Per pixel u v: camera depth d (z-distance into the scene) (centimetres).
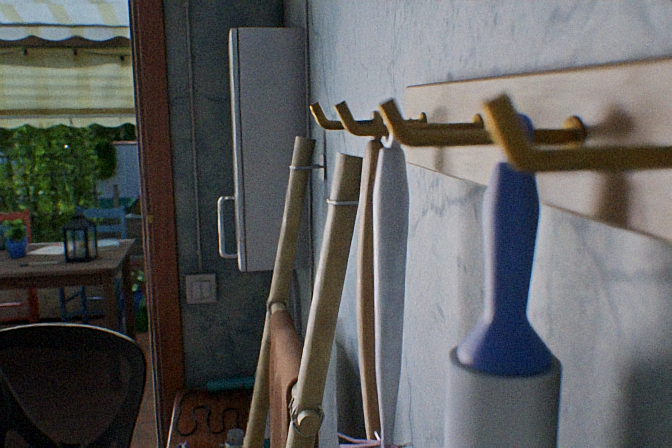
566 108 28.9
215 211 179.9
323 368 73.8
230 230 181.5
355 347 91.1
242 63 129.8
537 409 27.6
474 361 28.3
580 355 32.0
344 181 70.3
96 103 489.8
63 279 363.1
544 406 27.7
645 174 23.6
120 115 492.4
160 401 186.3
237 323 186.6
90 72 485.2
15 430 179.4
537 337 28.7
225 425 164.1
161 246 177.9
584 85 27.3
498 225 27.6
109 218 528.2
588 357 31.3
